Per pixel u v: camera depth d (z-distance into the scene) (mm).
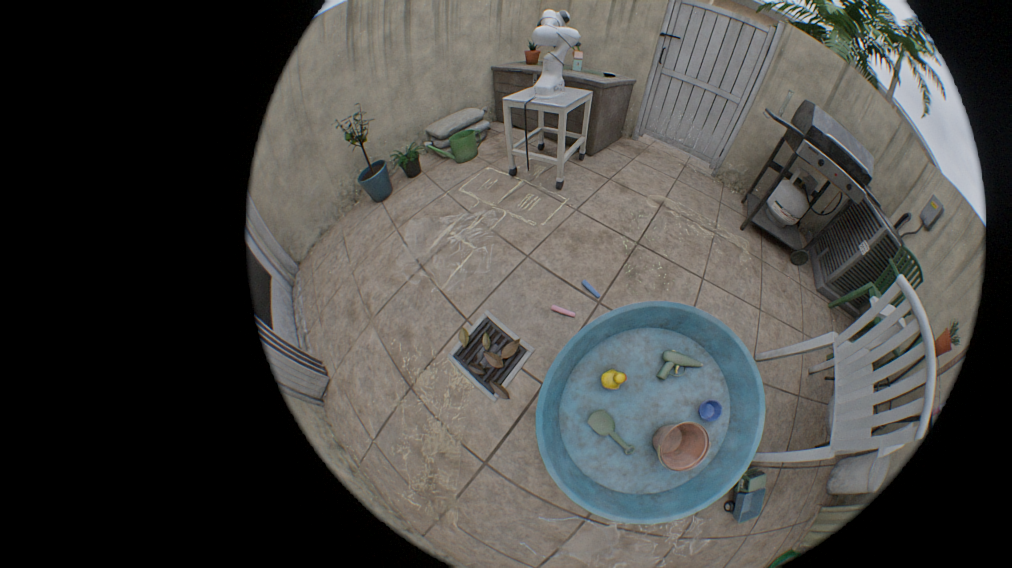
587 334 650
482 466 349
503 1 998
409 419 349
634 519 241
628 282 965
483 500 244
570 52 1599
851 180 726
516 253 945
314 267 436
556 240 1041
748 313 954
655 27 1181
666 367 702
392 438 250
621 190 1402
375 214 849
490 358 619
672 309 758
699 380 706
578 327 787
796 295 1091
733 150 1556
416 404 404
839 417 254
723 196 1642
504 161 1398
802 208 1133
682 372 724
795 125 973
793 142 958
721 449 491
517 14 1213
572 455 459
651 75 1497
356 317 477
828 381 685
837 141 673
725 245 1256
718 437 541
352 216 772
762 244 1347
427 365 523
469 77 1298
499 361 620
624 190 1408
